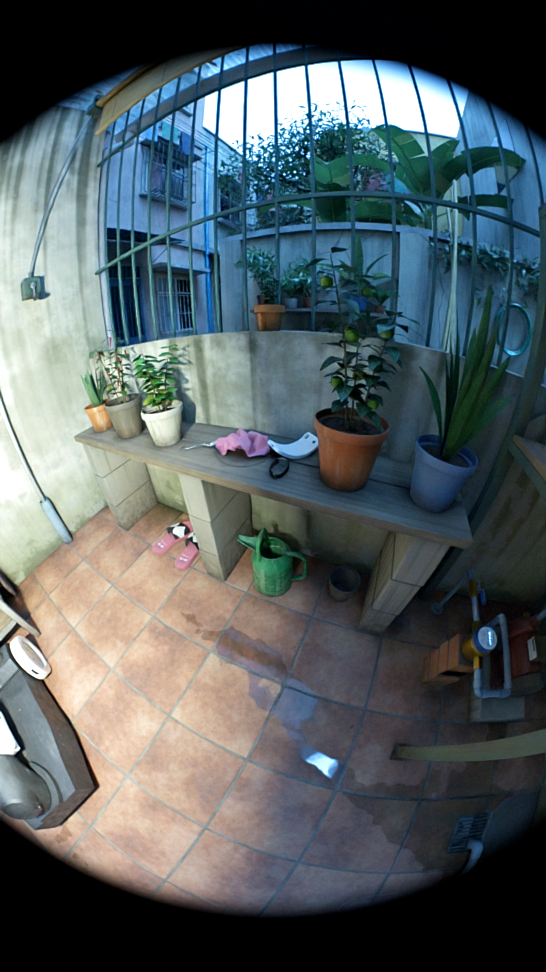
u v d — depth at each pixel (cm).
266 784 38.7
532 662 37.7
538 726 28.0
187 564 108.5
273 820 27.6
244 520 108.5
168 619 87.6
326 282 36.1
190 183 49.4
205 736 51.5
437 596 91.7
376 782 35.6
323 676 70.2
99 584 97.1
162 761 41.4
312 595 98.8
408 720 51.8
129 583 99.9
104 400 100.2
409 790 30.1
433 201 32.5
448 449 46.1
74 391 106.3
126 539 122.5
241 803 32.6
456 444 44.2
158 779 35.5
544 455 37.2
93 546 116.2
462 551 72.0
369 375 45.1
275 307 64.6
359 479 57.0
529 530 61.1
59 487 110.4
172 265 336.8
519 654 43.4
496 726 37.8
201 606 93.9
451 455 47.4
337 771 41.2
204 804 30.9
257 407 85.0
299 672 72.0
